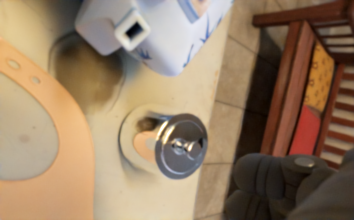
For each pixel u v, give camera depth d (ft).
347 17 3.131
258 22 3.945
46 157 0.668
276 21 3.730
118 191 0.949
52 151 0.675
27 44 0.541
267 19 3.821
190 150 0.768
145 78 0.824
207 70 1.035
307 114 4.526
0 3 0.502
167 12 0.459
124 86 0.776
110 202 0.938
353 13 2.985
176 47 0.535
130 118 0.805
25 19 0.528
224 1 0.561
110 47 0.450
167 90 0.926
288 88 3.914
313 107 4.791
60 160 0.700
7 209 0.628
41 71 0.569
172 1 0.449
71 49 0.602
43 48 0.562
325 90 4.711
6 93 0.544
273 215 0.380
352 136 5.162
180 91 0.978
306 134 4.763
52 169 0.690
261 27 4.091
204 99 1.104
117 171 0.908
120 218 1.009
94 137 0.773
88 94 0.689
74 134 0.704
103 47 0.456
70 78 0.629
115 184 0.925
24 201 0.655
